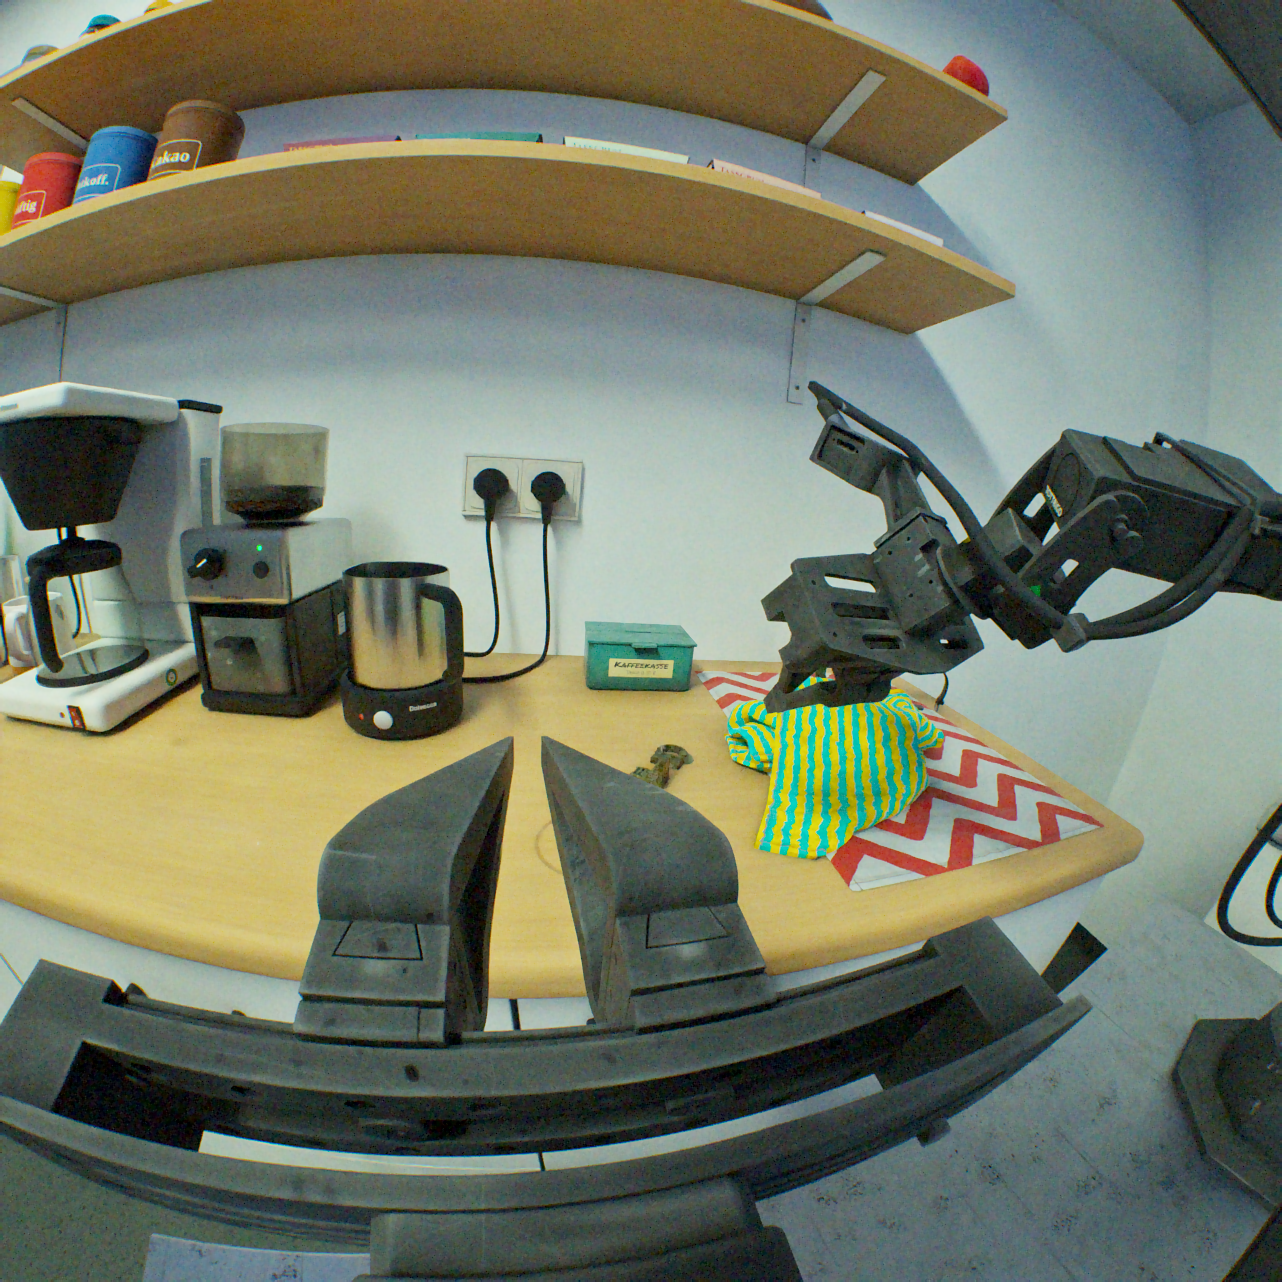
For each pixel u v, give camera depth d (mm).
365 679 395
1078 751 1003
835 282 507
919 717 430
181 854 221
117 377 432
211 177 249
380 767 364
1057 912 349
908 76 334
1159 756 972
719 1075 51
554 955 223
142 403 313
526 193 373
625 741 462
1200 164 560
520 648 673
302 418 524
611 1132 53
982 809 376
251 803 286
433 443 571
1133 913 950
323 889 55
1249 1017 218
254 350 480
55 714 280
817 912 266
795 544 700
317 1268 106
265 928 195
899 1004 54
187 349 452
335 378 519
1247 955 288
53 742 270
